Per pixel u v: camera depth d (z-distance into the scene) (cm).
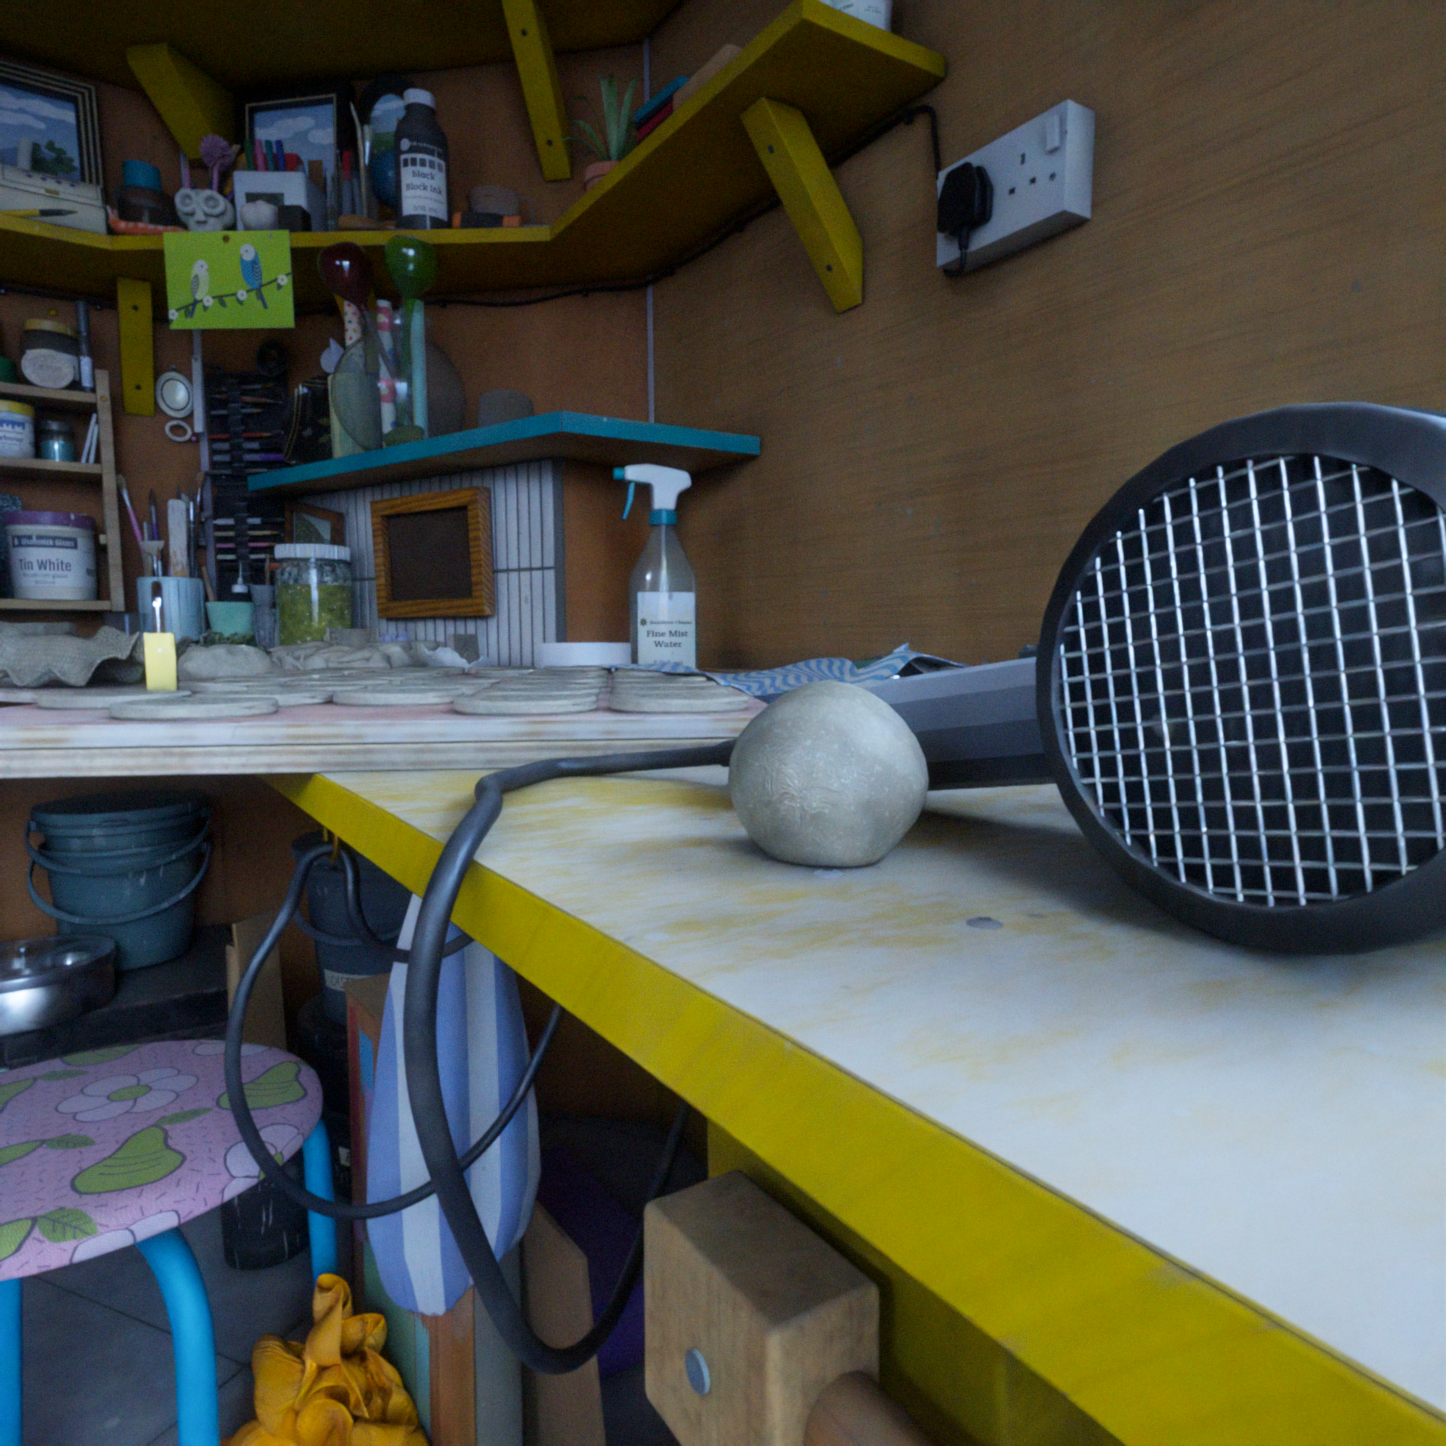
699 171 115.7
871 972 14.9
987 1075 11.5
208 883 173.6
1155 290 80.0
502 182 152.9
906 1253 10.9
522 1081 54.6
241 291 139.1
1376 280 66.8
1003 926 17.3
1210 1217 8.7
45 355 148.7
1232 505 14.9
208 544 169.3
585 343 152.3
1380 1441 7.0
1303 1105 10.8
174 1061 80.8
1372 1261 8.2
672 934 16.9
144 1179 62.7
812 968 15.1
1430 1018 13.2
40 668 86.1
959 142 96.5
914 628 104.9
